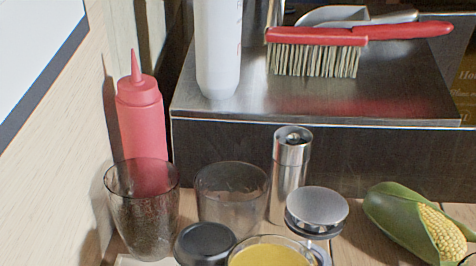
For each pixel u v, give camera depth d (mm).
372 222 640
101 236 598
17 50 353
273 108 772
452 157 787
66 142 477
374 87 817
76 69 494
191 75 849
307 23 986
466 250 577
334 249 626
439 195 836
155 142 593
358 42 809
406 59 887
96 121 557
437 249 569
